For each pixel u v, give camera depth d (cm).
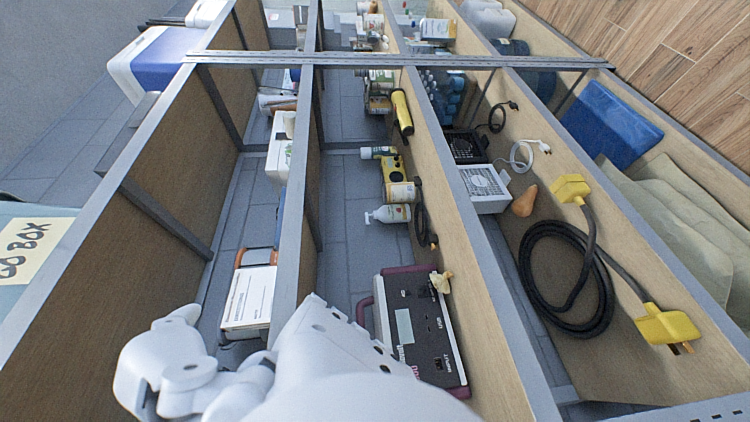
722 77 77.8
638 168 93.6
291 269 45.5
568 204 73.8
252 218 102.8
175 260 74.1
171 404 7.5
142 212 63.1
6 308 45.1
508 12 155.3
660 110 88.9
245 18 141.5
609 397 64.9
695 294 48.3
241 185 112.4
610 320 62.8
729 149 77.2
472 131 120.0
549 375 77.4
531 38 141.9
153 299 65.1
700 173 77.3
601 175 66.5
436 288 61.2
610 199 62.0
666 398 52.9
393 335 59.1
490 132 110.9
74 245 45.3
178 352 9.0
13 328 37.3
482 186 99.3
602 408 73.4
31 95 119.5
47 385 41.8
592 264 66.0
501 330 42.2
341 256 95.7
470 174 103.9
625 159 96.5
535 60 105.7
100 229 52.2
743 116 74.1
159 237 68.3
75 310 46.6
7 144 110.0
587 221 64.6
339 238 100.2
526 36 145.6
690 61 84.7
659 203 69.3
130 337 57.8
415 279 68.0
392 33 113.7
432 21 134.8
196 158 87.3
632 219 58.3
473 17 153.5
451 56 102.2
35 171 109.0
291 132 77.8
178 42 110.2
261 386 8.0
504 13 154.1
